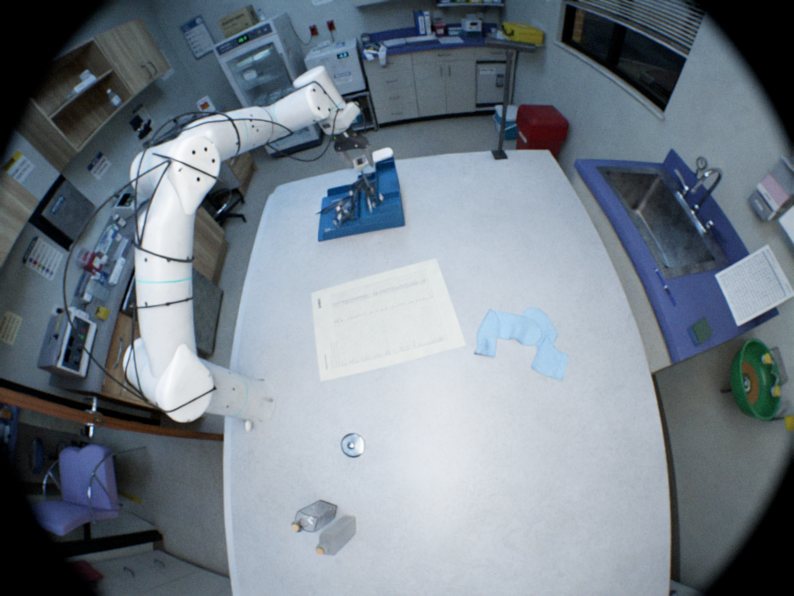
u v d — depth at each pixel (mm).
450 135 2546
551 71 1582
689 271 670
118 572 630
